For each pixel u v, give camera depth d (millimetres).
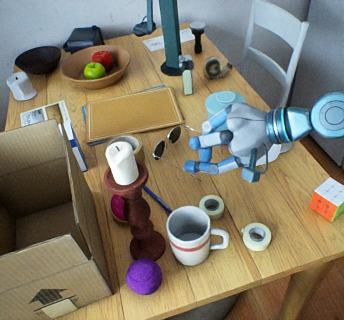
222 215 700
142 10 1391
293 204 717
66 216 745
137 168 511
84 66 1214
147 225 613
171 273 630
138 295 605
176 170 822
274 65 1302
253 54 1411
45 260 460
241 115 525
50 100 1106
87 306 599
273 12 1236
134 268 575
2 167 650
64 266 491
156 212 735
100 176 832
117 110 1014
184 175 807
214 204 729
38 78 1222
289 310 1016
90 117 1001
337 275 1335
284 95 1255
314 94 1737
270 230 676
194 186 779
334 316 1227
